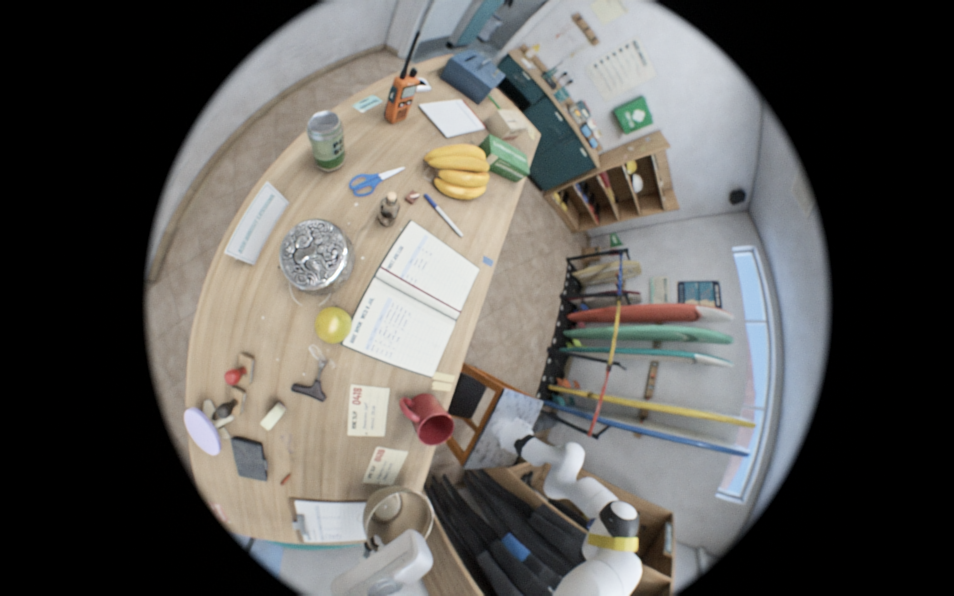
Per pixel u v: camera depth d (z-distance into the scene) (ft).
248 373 0.470
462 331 1.432
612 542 0.459
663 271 5.964
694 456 2.598
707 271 4.258
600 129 4.115
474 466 2.082
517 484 3.477
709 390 3.168
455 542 1.626
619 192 6.242
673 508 2.088
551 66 2.661
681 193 4.461
